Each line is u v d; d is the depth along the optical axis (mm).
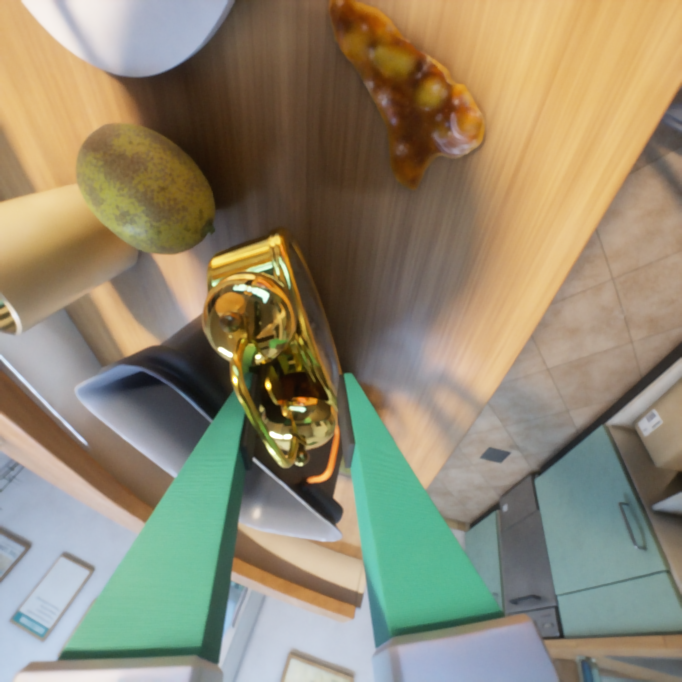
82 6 138
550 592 1280
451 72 135
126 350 395
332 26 131
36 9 144
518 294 201
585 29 112
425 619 51
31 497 2322
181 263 265
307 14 133
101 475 416
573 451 1393
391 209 188
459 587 56
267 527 271
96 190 154
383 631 53
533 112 136
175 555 56
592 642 961
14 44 172
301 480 207
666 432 1011
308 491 201
